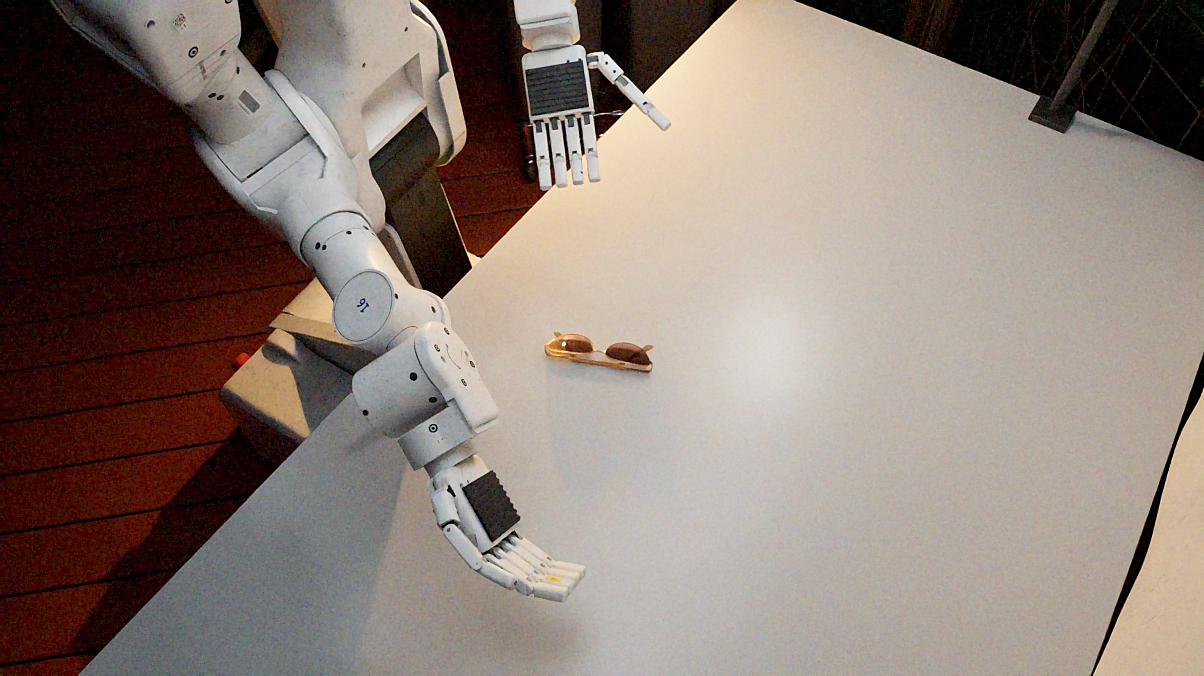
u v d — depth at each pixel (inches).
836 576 37.38
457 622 36.38
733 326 44.78
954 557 37.80
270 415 60.79
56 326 83.44
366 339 32.17
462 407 30.84
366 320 32.39
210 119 34.31
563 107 40.94
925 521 38.75
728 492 39.62
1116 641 34.74
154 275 86.93
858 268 46.87
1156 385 42.62
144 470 74.75
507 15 78.49
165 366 80.76
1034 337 44.28
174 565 69.95
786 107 54.11
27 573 69.58
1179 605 30.75
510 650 35.73
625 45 85.11
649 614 36.53
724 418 41.77
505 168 94.85
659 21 80.51
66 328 83.31
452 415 31.07
